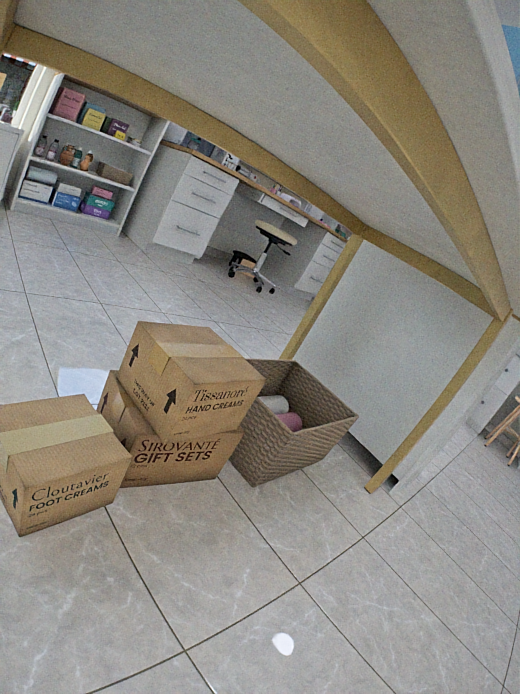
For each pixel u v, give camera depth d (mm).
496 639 703
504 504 1585
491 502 1524
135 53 389
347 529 904
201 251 2585
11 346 883
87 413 629
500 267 538
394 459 1058
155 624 481
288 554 742
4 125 1505
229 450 802
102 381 966
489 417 2543
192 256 2588
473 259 428
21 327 978
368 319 1264
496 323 861
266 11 120
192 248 2523
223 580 614
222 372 659
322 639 573
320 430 914
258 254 3738
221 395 651
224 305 2141
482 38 111
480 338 894
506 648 678
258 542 738
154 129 2185
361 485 1132
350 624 628
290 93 340
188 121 629
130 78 513
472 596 842
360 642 593
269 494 896
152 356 644
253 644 517
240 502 824
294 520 850
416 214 589
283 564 711
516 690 544
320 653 543
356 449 1342
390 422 1190
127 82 515
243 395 705
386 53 158
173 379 609
